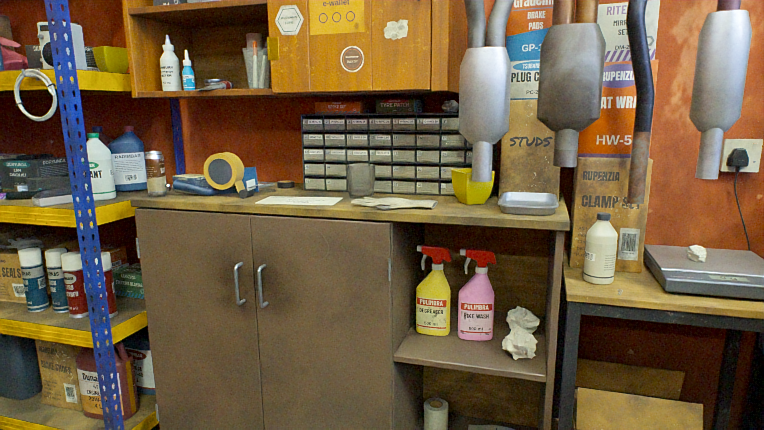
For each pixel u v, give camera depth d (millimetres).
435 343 1429
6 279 1812
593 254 1239
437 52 1240
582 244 1359
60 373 1802
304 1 1311
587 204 1334
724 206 1407
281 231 1358
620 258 1336
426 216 1229
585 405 1330
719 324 1111
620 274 1323
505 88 1164
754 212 1389
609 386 1500
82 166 1465
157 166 1481
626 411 1302
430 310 1462
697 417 1256
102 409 1630
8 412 1810
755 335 1451
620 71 1265
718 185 1401
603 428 1311
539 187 1366
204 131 1847
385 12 1257
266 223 1367
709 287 1142
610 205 1317
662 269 1219
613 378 1483
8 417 1785
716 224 1422
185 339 1534
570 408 1248
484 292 1410
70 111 1419
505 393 1705
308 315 1388
